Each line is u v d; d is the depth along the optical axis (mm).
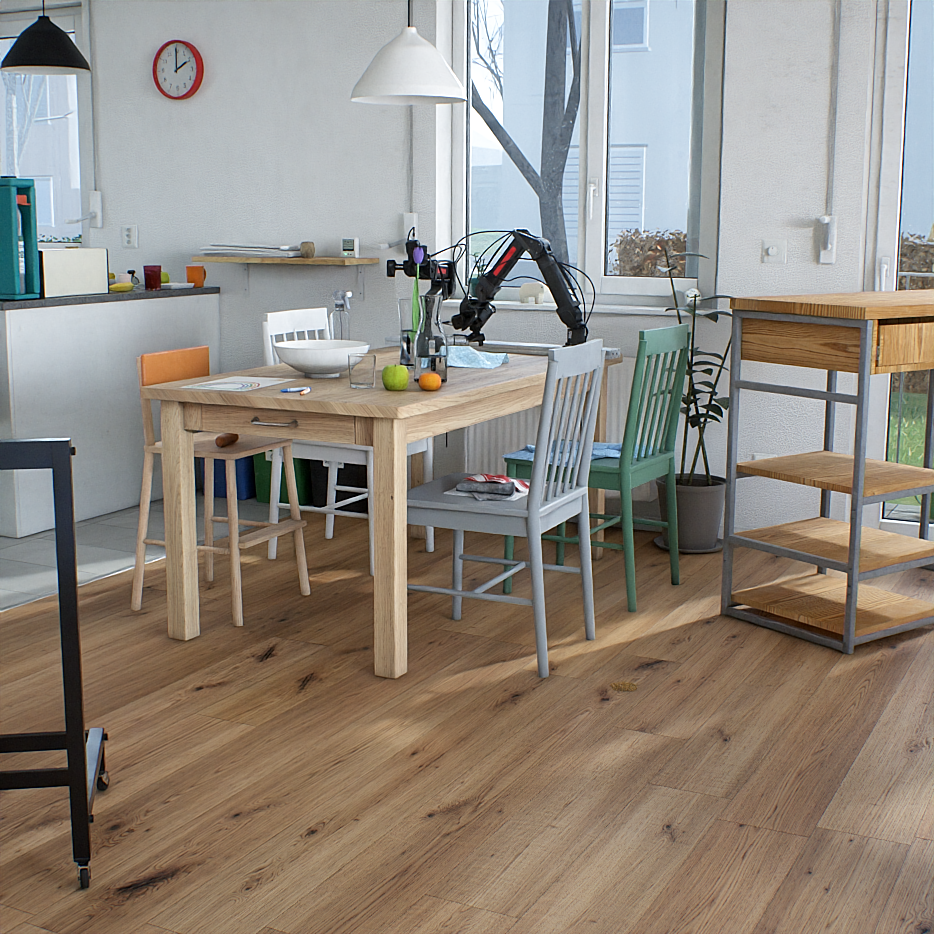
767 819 2802
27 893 2470
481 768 3061
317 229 5890
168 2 6060
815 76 4843
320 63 5755
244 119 5972
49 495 5329
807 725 3327
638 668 3748
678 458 5306
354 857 2629
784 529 4292
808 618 4012
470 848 2670
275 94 5880
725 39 5101
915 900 2462
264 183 5977
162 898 2460
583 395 3768
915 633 4070
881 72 4823
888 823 2782
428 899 2467
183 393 3771
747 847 2676
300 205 5910
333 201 5831
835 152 4854
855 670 3735
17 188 5126
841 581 4409
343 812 2829
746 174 5012
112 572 4715
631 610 4286
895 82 4788
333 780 2990
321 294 5932
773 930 2360
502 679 3654
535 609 3645
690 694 3544
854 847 2675
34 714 3367
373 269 5794
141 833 2722
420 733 3268
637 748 3181
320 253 5902
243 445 4203
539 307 5441
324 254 5893
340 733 3264
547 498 3721
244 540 4122
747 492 5201
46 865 2580
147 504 4219
